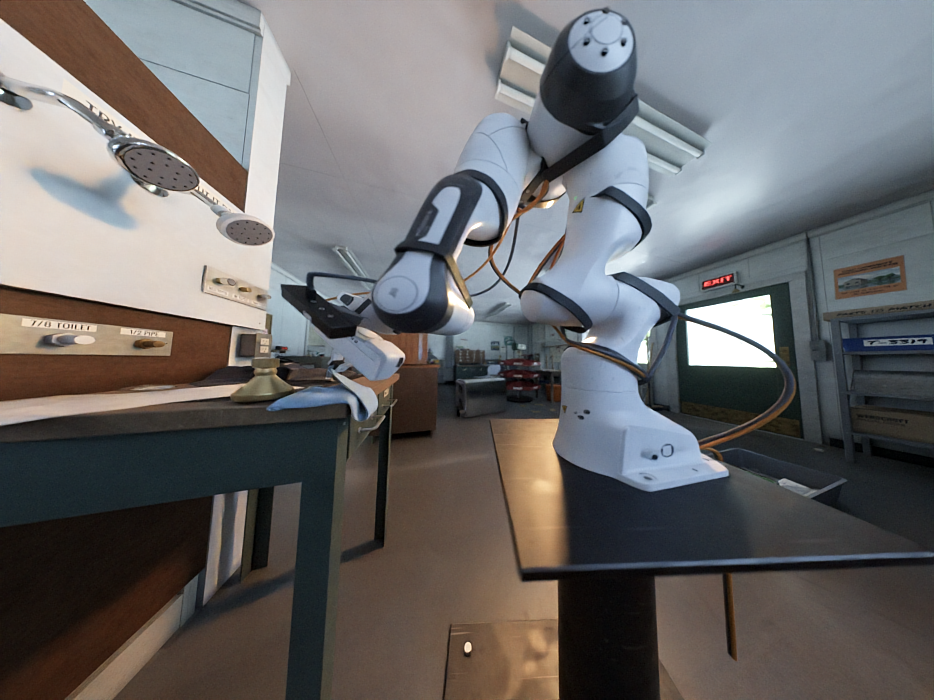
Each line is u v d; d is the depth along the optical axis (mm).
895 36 723
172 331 475
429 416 1781
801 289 1818
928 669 457
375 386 466
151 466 252
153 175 305
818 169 1224
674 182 1321
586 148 248
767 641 501
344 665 456
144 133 418
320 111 956
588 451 263
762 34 721
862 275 1571
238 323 619
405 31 721
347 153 1151
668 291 282
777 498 206
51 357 323
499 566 677
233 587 609
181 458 261
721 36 726
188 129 492
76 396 311
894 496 1049
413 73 827
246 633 508
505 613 552
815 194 1407
